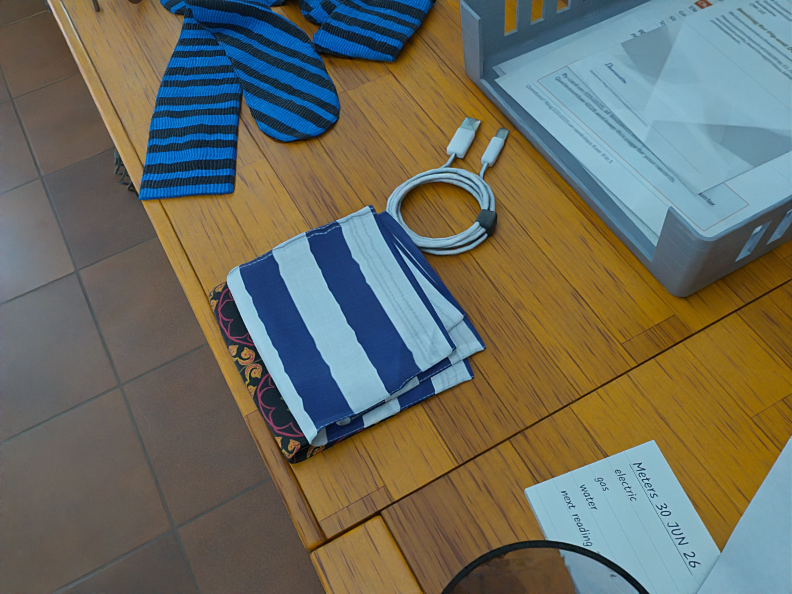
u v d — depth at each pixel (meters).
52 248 1.721
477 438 0.413
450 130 0.543
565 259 0.474
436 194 0.511
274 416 0.415
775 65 0.546
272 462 0.414
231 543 1.323
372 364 0.423
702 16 0.582
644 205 0.485
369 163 0.531
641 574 0.363
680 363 0.429
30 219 1.774
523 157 0.523
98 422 1.471
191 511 1.360
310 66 0.587
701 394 0.418
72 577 1.310
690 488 0.390
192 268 0.492
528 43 0.581
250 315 0.443
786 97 0.528
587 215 0.492
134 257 1.689
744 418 0.408
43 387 1.522
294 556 1.303
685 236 0.407
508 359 0.438
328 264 0.462
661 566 0.364
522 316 0.453
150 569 1.308
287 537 1.322
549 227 0.489
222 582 1.287
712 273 0.438
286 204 0.515
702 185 0.490
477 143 0.534
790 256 0.463
